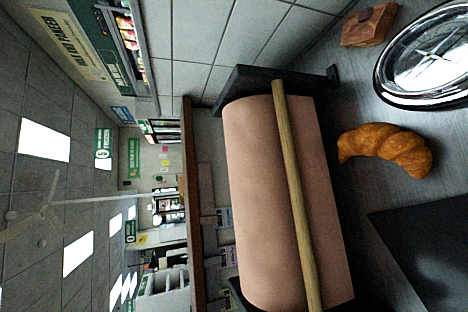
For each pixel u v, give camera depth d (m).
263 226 0.313
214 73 0.505
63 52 2.815
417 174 0.223
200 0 0.293
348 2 0.315
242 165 0.348
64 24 2.329
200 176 0.649
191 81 0.537
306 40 0.402
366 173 0.306
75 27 2.389
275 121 0.347
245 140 0.350
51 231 2.766
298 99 0.360
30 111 2.464
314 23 0.356
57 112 3.070
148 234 8.368
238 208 0.350
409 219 0.242
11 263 2.040
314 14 0.336
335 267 0.301
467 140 0.197
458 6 0.174
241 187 0.346
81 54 2.893
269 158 0.331
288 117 0.314
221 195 0.665
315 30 0.375
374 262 0.297
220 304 0.564
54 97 3.002
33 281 2.335
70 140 3.430
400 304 0.262
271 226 0.309
